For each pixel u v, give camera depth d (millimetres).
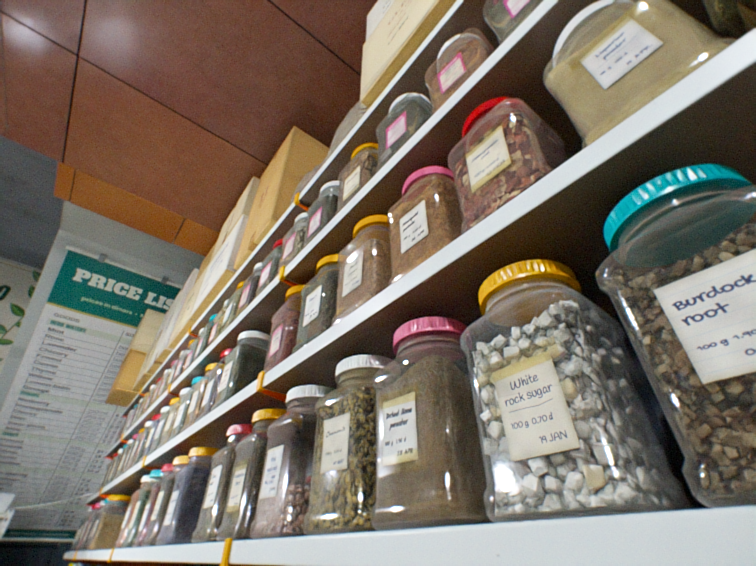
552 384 291
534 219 376
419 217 547
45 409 3043
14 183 3041
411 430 389
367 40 1062
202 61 1425
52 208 3258
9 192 3116
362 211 748
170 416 1400
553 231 390
